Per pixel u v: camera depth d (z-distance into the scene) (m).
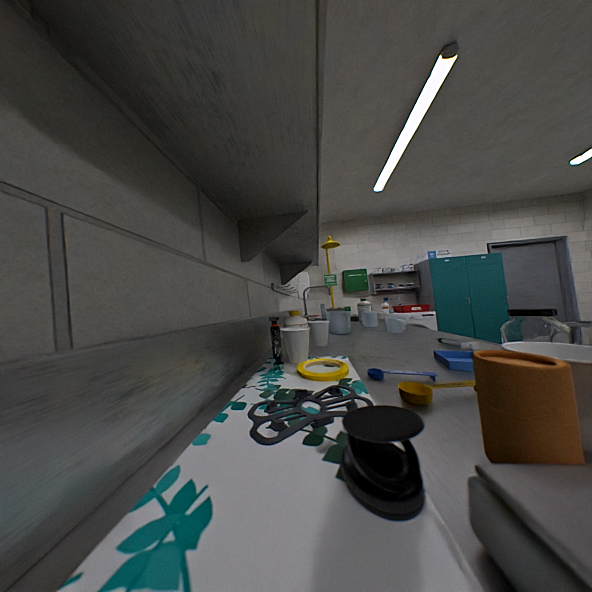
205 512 0.126
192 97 0.212
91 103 0.184
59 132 0.157
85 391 0.136
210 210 0.389
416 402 0.240
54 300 0.143
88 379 0.138
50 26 0.159
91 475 0.134
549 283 2.780
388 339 0.662
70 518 0.121
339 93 1.219
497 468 0.099
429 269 2.512
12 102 0.133
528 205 2.745
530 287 2.812
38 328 0.133
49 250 0.143
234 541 0.109
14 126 0.132
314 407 0.247
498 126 1.530
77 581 0.097
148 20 0.154
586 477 0.092
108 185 0.192
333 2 0.850
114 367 0.156
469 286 2.426
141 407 0.175
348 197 2.424
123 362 0.164
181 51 0.174
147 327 0.217
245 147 0.281
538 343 0.208
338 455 0.167
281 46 0.175
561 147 1.797
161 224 0.255
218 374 0.308
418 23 0.931
